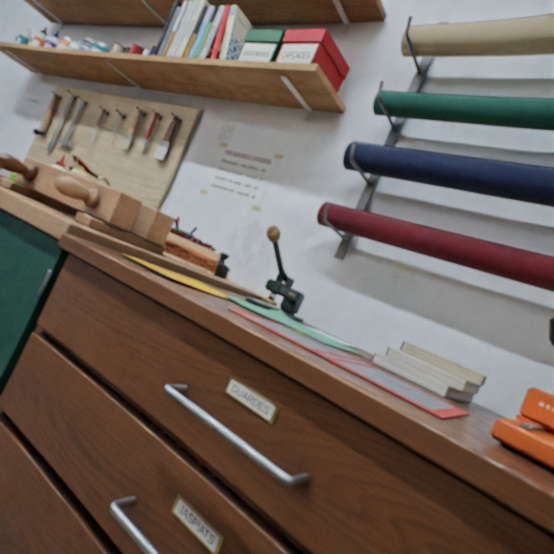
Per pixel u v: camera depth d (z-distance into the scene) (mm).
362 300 1251
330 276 1324
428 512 391
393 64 1403
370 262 1268
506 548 359
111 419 624
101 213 963
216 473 533
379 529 408
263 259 1476
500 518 365
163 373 596
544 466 468
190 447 541
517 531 358
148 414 614
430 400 595
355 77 1468
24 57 2478
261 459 445
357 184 1359
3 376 832
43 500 652
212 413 537
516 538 358
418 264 1194
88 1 2236
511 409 1003
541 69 1165
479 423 606
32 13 2932
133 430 597
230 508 492
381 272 1243
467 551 371
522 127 1064
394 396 490
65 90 2435
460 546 374
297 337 657
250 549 468
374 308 1226
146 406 596
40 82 2672
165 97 1997
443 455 385
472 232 1144
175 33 1699
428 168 1108
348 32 1533
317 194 1428
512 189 1002
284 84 1417
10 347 838
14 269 904
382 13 1422
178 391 557
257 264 1484
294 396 485
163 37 1730
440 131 1262
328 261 1341
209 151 1756
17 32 2986
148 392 601
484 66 1245
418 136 1293
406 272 1205
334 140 1448
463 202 1176
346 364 578
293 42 1359
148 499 554
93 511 596
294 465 465
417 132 1298
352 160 1179
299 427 473
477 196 1161
